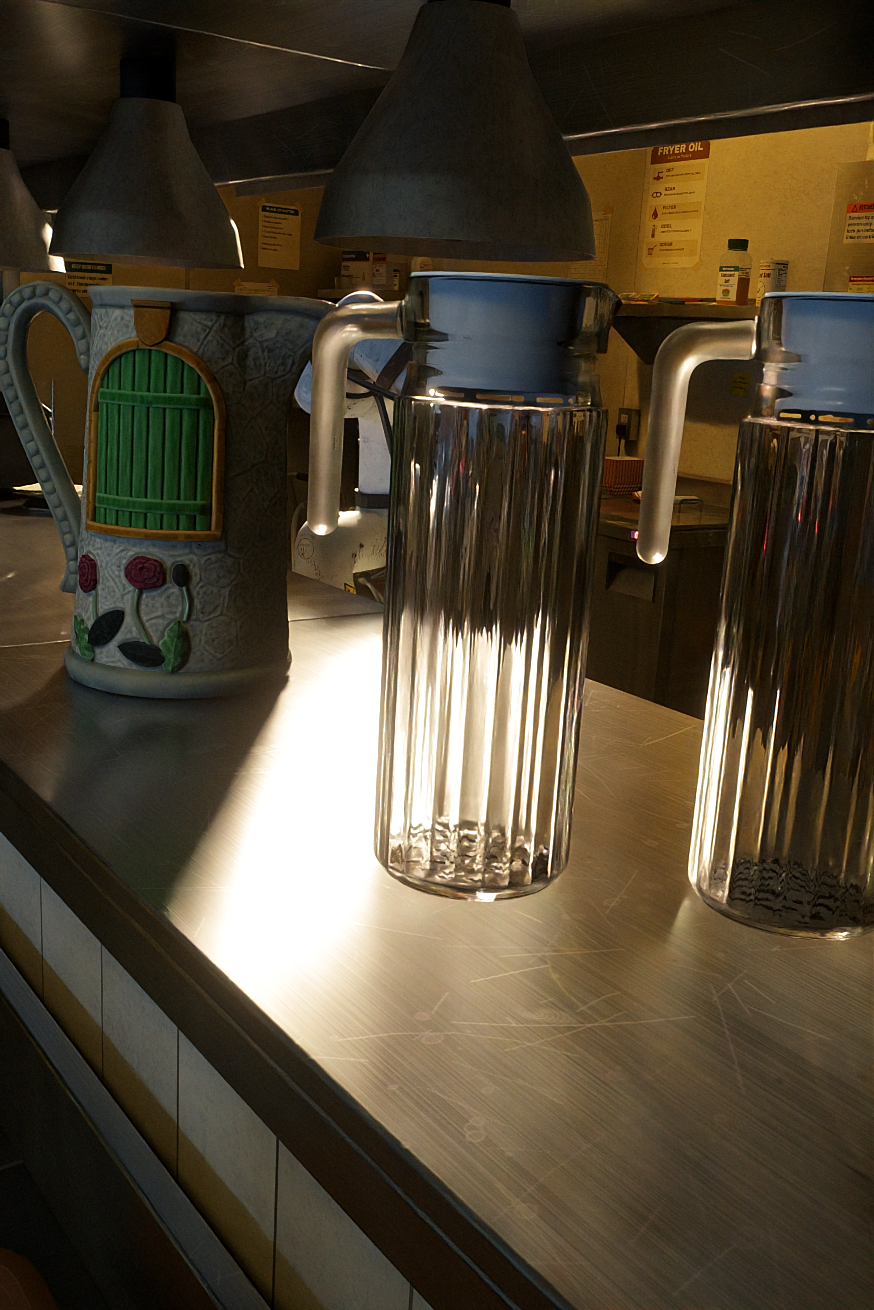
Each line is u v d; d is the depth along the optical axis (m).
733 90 0.732
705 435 4.404
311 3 0.777
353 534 1.584
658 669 3.762
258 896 0.523
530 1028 0.435
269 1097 0.433
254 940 0.485
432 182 0.614
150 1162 0.633
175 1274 0.580
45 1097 0.723
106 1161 0.645
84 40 0.917
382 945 0.488
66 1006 0.804
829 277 3.660
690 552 3.721
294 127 1.135
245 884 0.534
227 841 0.578
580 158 4.773
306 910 0.513
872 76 0.658
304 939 0.489
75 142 1.451
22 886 0.857
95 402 0.775
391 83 0.652
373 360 1.460
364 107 1.042
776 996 0.466
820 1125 0.389
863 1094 0.407
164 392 0.758
